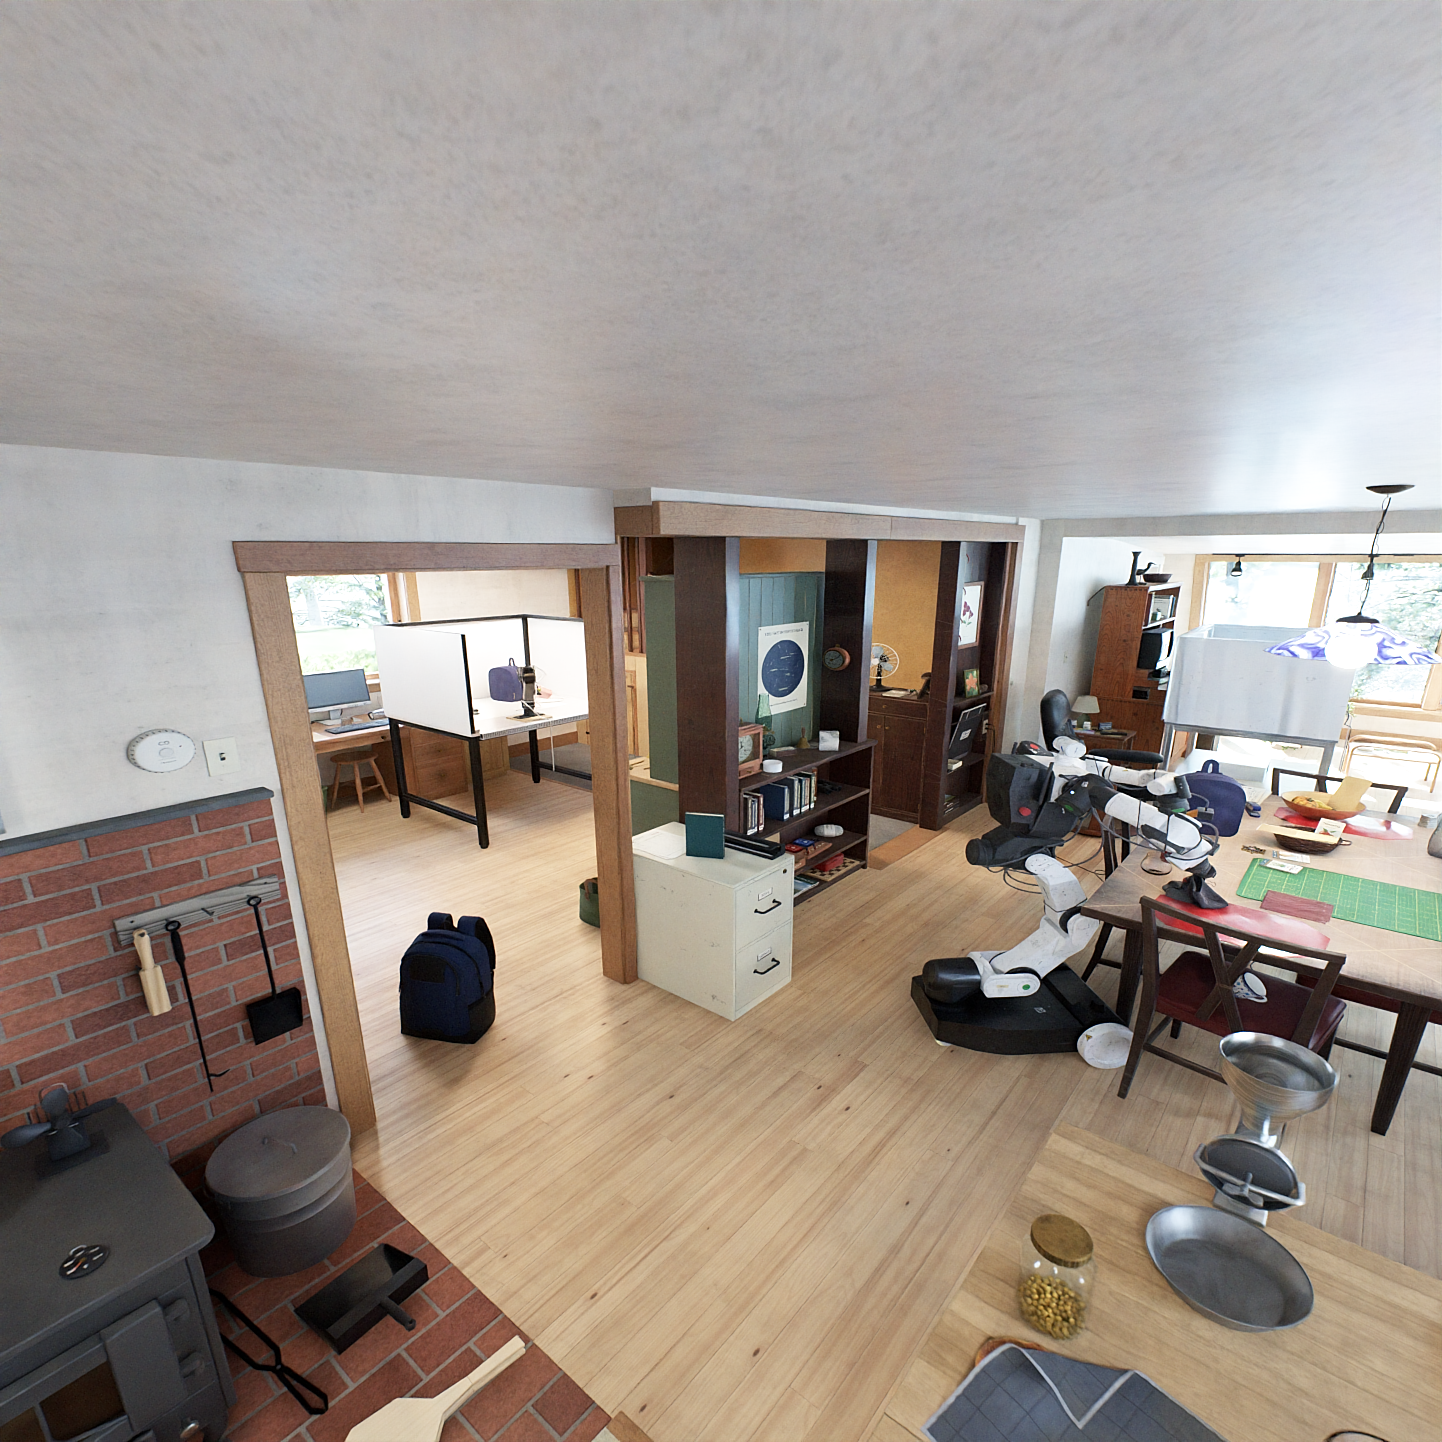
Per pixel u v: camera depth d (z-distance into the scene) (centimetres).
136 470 170.7
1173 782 272.5
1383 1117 240.2
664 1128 245.5
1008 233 52.7
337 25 31.8
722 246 54.9
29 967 170.7
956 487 264.3
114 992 183.9
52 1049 177.0
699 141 40.8
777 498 313.7
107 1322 133.2
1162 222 51.0
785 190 46.4
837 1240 205.5
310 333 76.6
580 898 380.6
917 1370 100.8
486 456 176.1
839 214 49.7
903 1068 273.7
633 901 318.9
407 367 90.9
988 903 401.7
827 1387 169.4
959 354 85.2
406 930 375.5
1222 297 66.1
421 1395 167.9
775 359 87.3
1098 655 603.0
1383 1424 94.5
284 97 36.8
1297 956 228.5
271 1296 190.3
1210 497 316.1
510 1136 242.2
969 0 30.4
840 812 446.1
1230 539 583.5
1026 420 128.5
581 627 542.5
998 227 51.8
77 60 34.0
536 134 40.1
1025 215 49.9
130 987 186.2
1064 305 68.2
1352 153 42.2
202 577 184.0
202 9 30.8
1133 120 38.9
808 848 415.6
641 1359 175.3
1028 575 536.0
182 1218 144.4
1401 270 59.8
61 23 31.6
